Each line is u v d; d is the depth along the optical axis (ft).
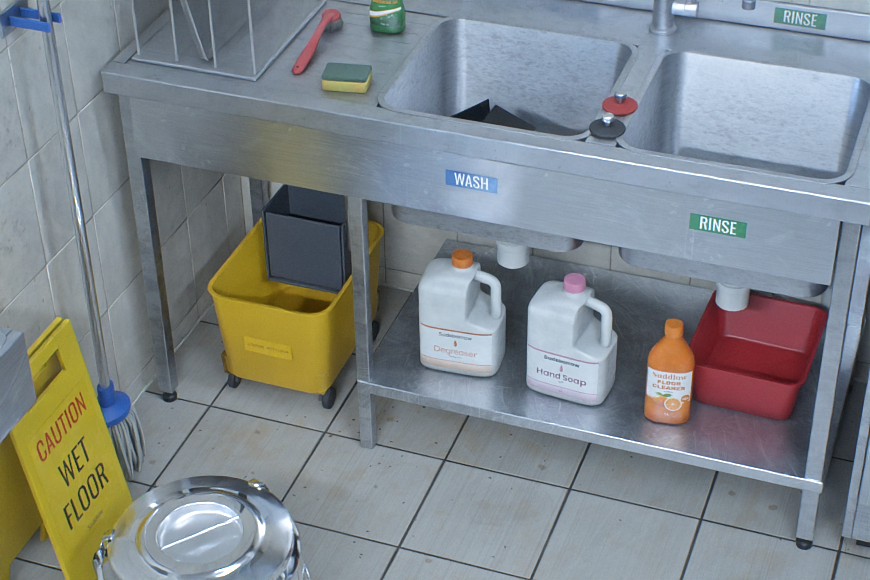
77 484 11.317
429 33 12.144
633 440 12.046
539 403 12.394
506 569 11.957
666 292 13.487
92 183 12.222
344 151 11.447
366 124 11.228
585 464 12.836
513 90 12.488
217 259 14.530
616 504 12.474
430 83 12.278
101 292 12.658
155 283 12.828
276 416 13.348
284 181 11.769
